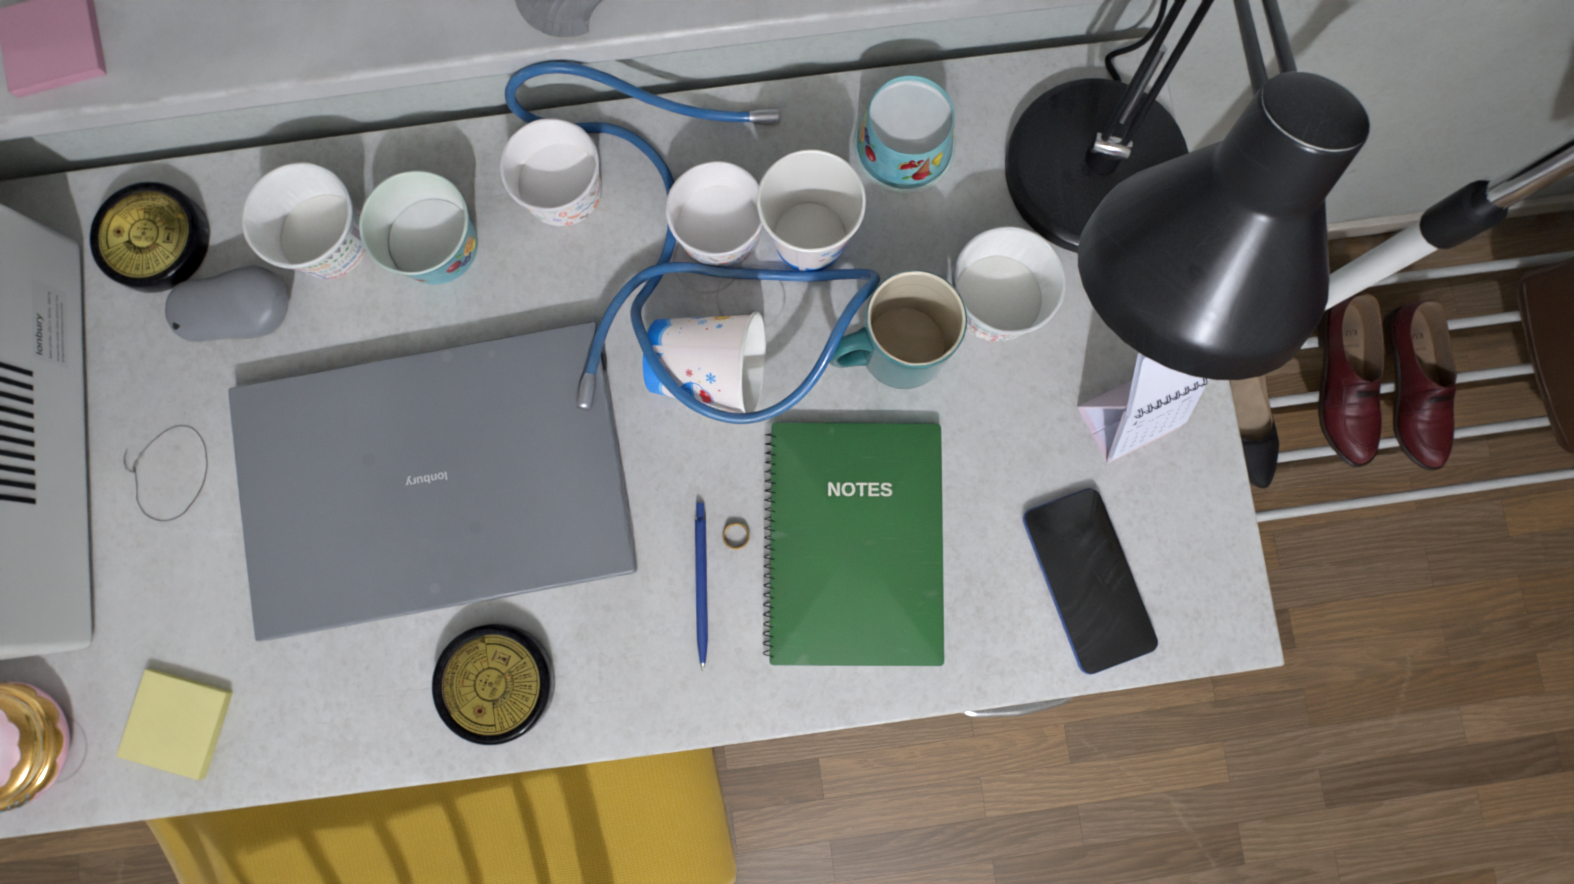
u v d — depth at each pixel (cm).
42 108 77.5
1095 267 50.9
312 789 80.7
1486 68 110.7
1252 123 43.1
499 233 87.7
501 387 83.3
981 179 88.8
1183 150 87.5
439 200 86.4
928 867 150.8
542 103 91.8
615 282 87.1
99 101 77.6
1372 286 164.7
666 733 81.6
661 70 89.0
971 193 88.6
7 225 77.7
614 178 88.5
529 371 83.6
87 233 87.4
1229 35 96.1
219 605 82.8
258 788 80.7
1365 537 158.7
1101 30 92.1
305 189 85.7
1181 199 47.3
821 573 82.4
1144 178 50.7
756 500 84.5
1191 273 47.2
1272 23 52.8
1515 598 157.4
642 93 83.9
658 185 88.4
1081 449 85.3
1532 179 58.9
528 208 83.1
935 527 83.1
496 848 104.0
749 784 152.4
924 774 152.8
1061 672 82.6
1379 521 159.1
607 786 103.4
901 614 82.0
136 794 80.5
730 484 84.6
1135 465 85.2
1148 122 87.6
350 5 78.9
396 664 82.2
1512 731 154.4
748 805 151.9
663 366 78.7
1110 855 151.3
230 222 87.7
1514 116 125.8
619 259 87.4
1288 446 160.7
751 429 85.3
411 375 83.4
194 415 85.1
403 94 86.9
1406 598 157.3
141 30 78.5
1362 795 152.8
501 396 83.2
